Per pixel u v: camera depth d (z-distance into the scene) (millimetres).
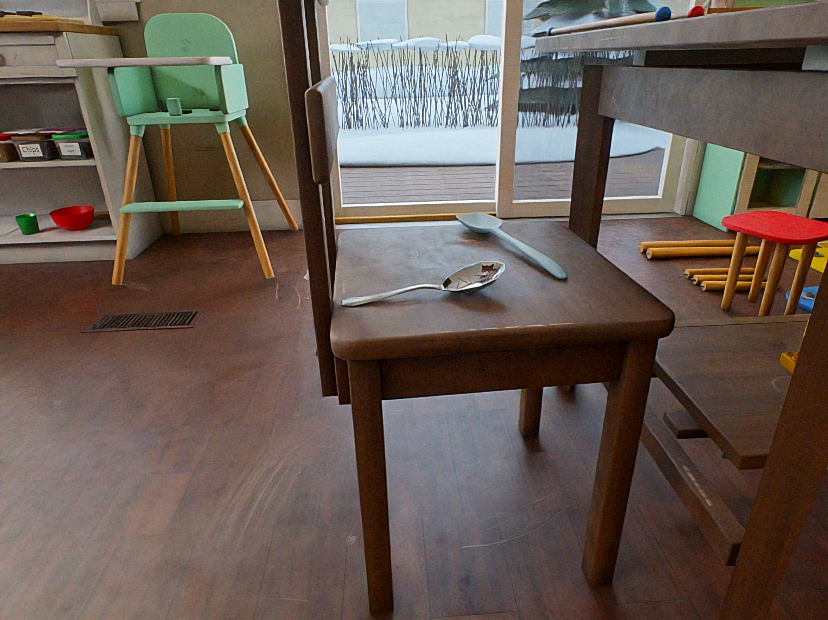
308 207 580
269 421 1185
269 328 1597
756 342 995
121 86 1766
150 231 2360
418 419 1182
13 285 1948
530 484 997
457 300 659
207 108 2064
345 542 885
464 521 920
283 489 997
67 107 2235
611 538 761
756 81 571
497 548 868
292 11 502
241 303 1766
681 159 2542
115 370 1395
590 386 1287
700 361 938
